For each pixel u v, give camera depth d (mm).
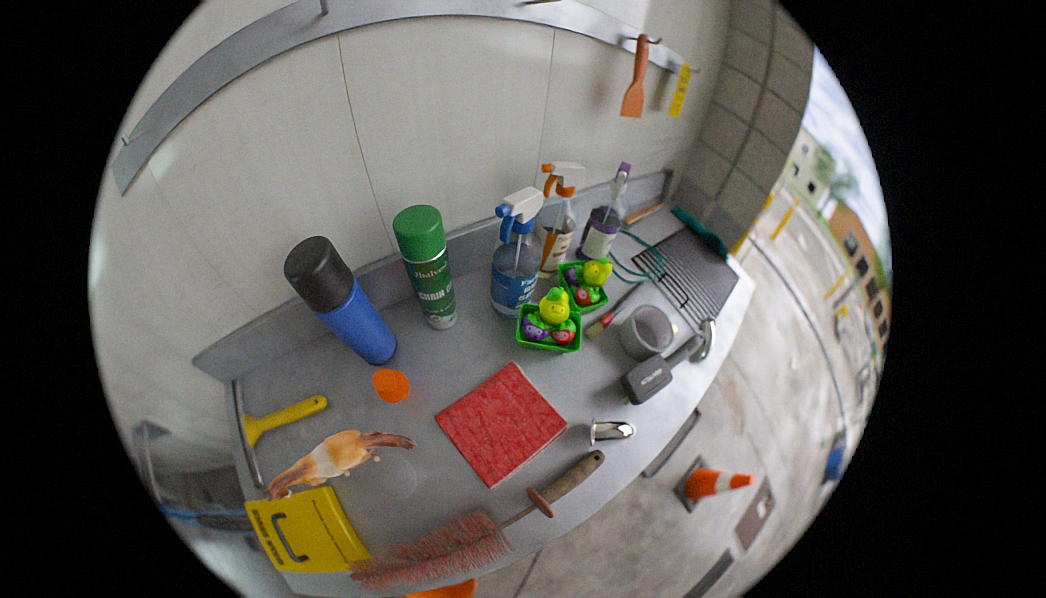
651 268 559
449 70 238
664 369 359
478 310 493
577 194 550
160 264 124
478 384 404
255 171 190
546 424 356
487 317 484
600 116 411
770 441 730
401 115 259
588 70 312
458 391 395
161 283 135
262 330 329
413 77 226
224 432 451
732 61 317
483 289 524
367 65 186
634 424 328
